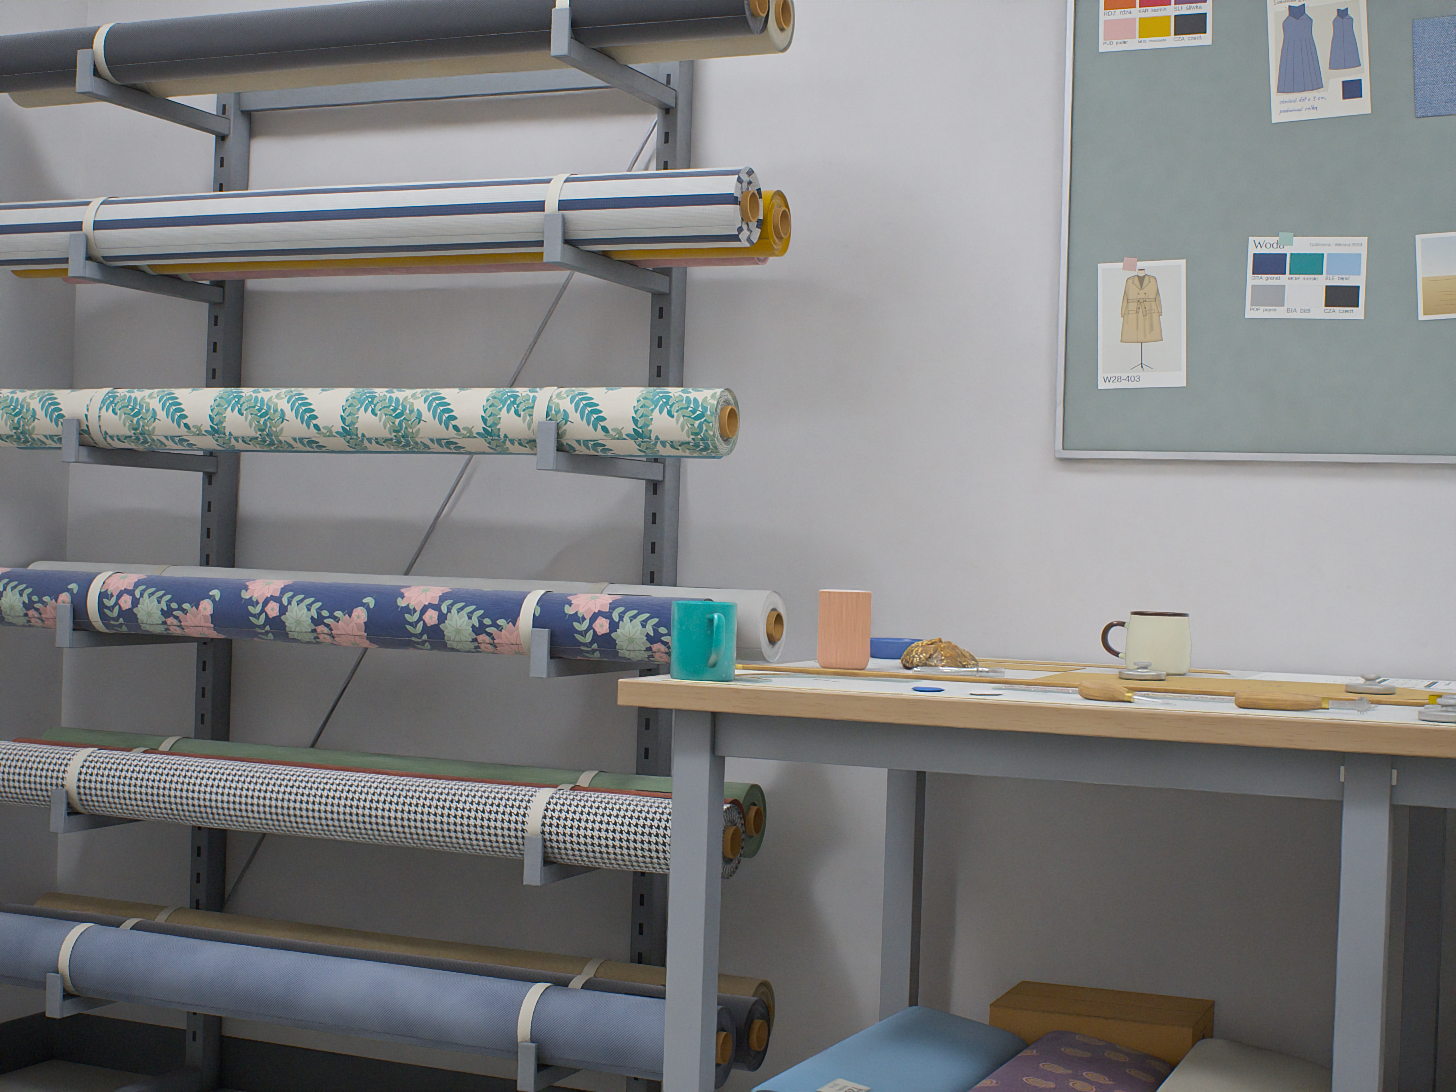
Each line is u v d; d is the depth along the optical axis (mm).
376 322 3898
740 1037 3235
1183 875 3300
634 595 3253
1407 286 3170
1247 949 3259
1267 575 3257
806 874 3548
